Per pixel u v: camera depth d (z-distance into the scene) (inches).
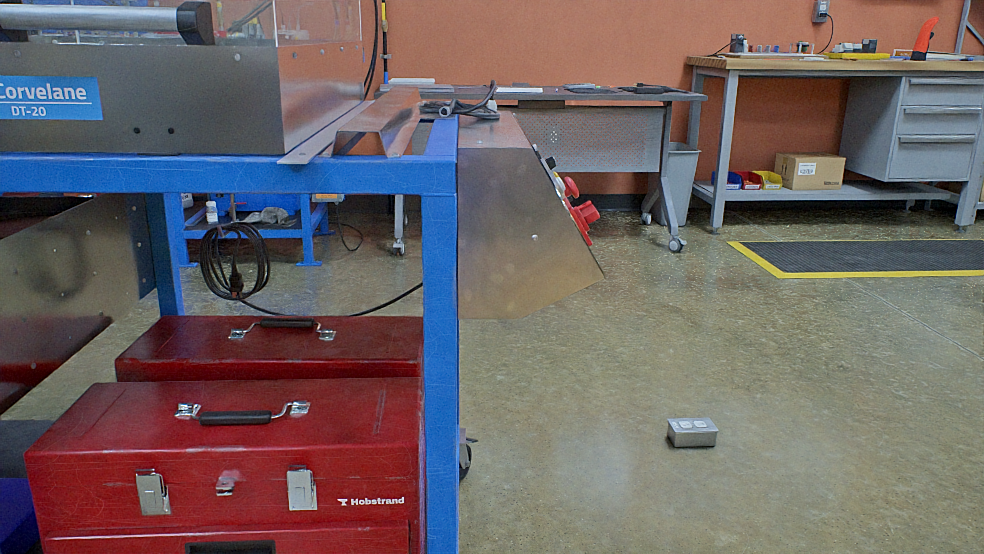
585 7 165.39
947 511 67.01
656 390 88.98
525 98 134.32
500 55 166.95
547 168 51.83
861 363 97.22
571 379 91.50
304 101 36.55
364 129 32.62
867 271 134.09
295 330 55.79
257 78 31.54
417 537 42.54
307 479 40.38
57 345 46.99
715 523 64.83
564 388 89.14
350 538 41.49
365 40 163.56
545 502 67.38
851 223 170.80
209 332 55.20
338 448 40.44
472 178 39.04
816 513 66.42
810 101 176.16
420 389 46.98
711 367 95.39
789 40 171.41
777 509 66.89
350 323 57.27
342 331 55.72
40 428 65.17
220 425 42.25
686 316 112.65
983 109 156.21
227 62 31.30
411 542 42.58
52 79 31.22
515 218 39.79
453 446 36.48
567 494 68.60
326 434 41.45
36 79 31.19
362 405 44.72
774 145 178.67
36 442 40.29
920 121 155.55
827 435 79.47
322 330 54.62
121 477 40.08
